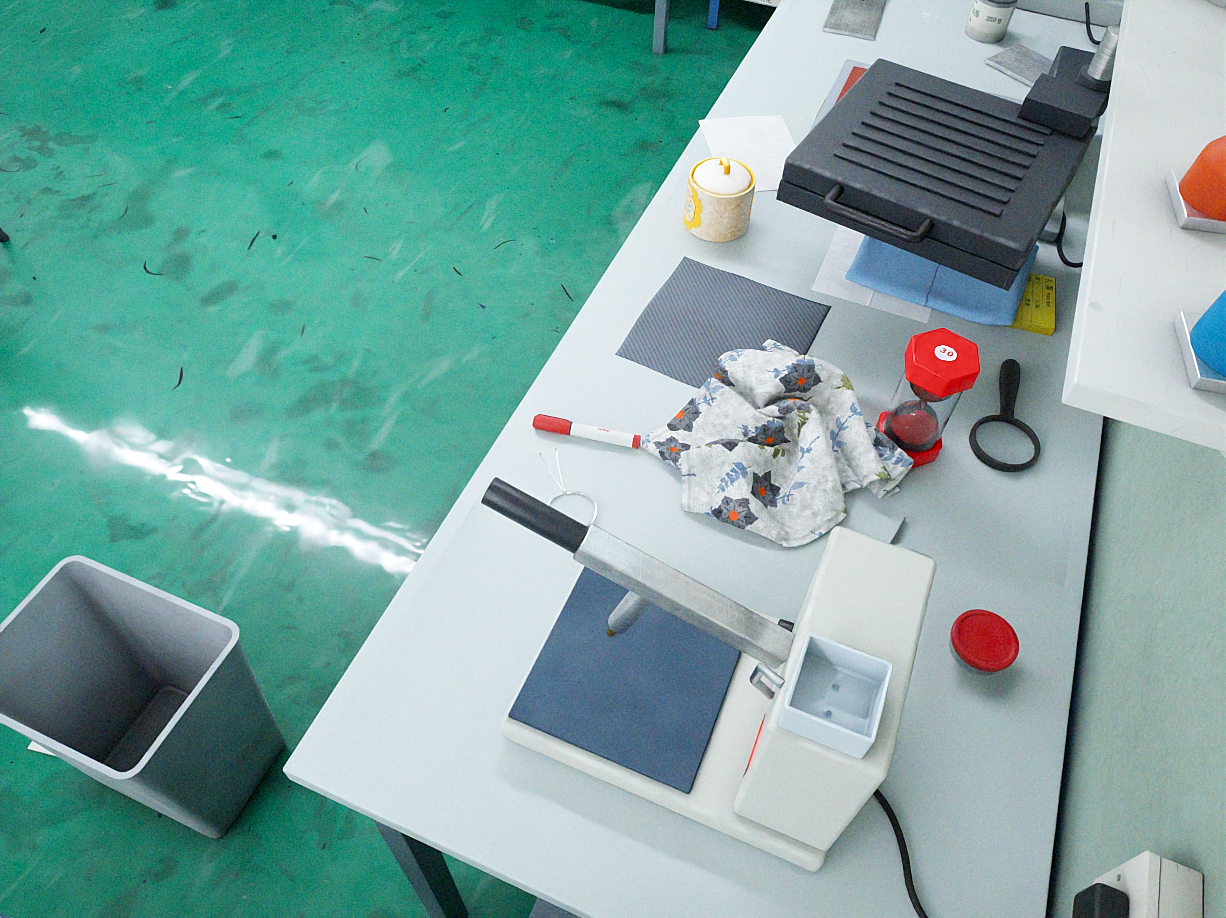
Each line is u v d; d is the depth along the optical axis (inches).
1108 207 26.19
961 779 35.00
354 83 121.25
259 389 87.88
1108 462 44.64
